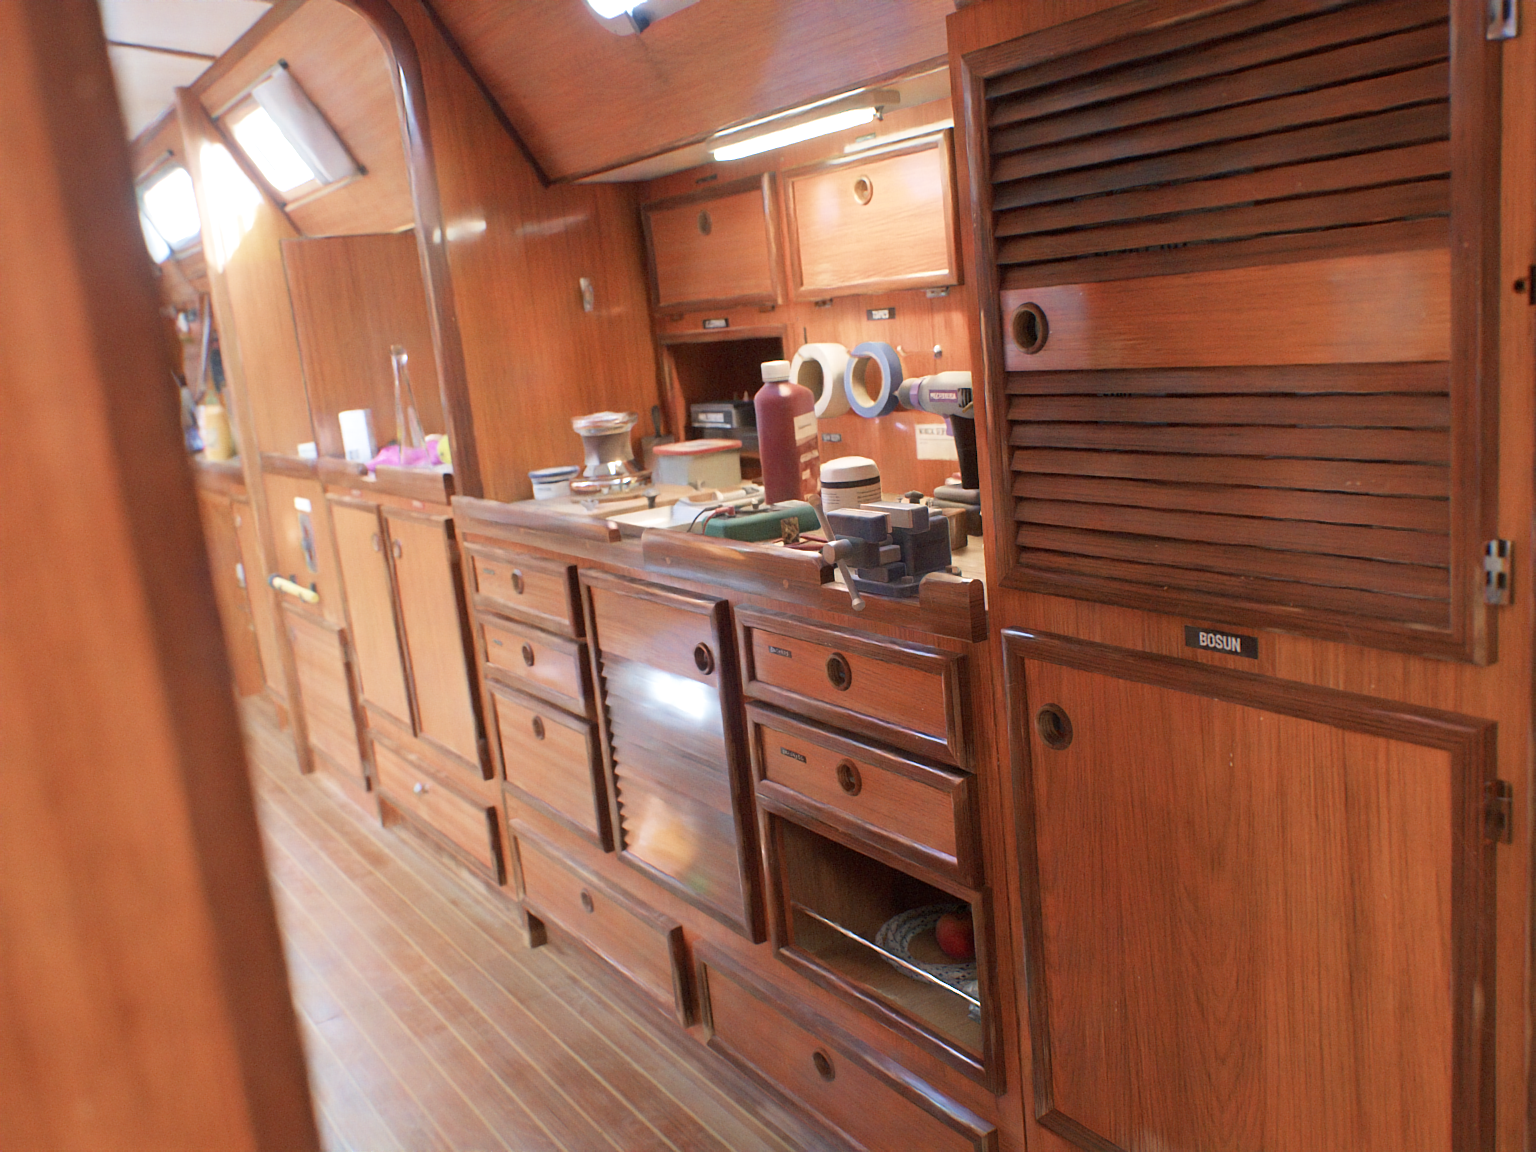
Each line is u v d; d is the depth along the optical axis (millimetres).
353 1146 2042
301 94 2961
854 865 1851
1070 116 1094
